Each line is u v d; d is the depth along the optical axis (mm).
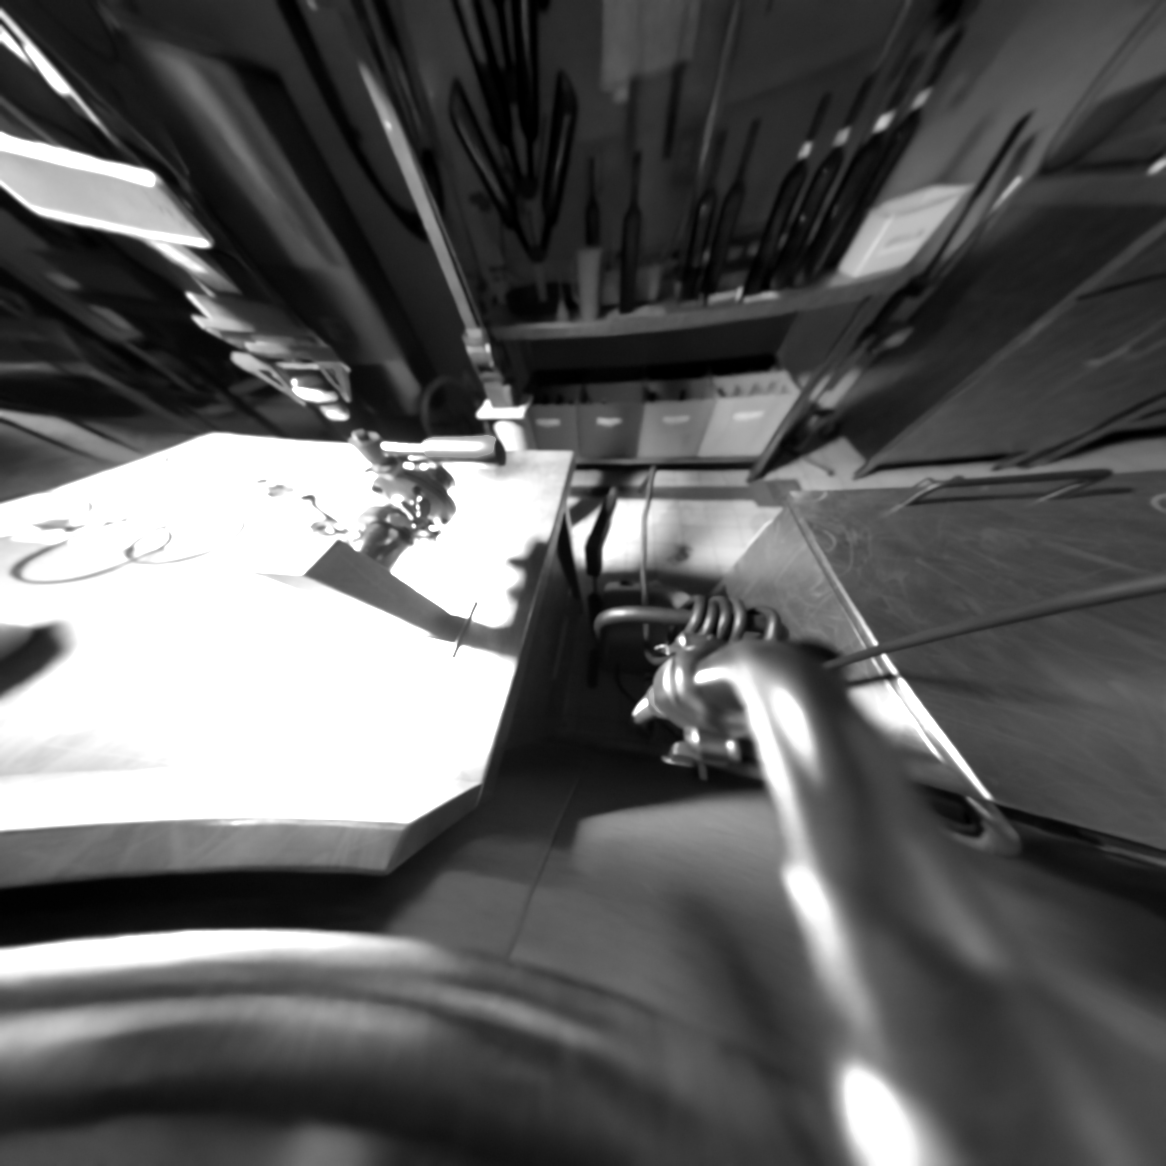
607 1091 87
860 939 51
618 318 1180
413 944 106
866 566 380
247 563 421
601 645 440
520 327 1223
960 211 1401
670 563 1460
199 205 362
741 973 155
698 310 1140
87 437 651
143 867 162
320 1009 97
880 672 313
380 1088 90
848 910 52
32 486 550
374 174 1389
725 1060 92
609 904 178
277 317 383
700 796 490
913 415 1472
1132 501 413
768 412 1448
